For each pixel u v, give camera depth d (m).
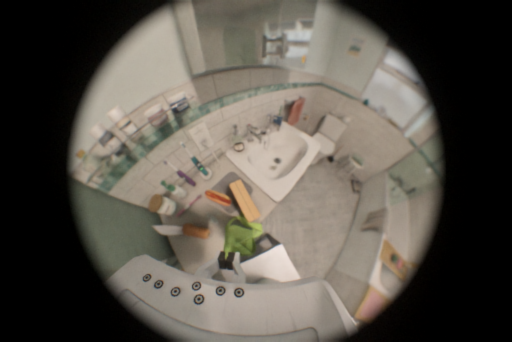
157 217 0.377
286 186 0.466
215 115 0.397
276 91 0.557
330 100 1.044
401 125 0.480
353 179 1.318
